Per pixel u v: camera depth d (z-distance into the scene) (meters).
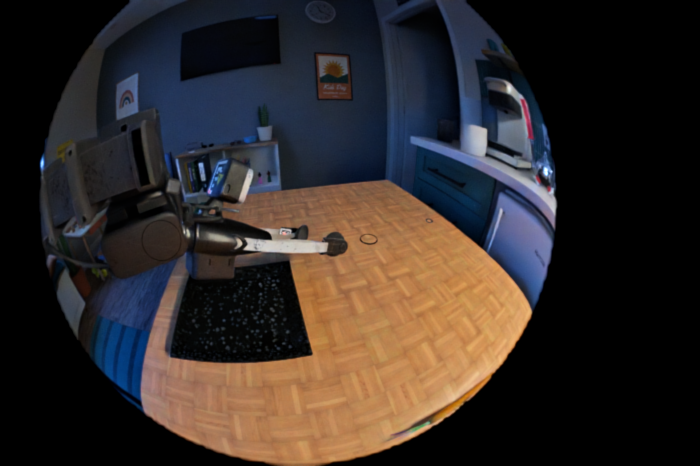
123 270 0.106
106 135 0.095
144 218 0.116
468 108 0.645
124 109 1.511
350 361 0.222
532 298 0.139
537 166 0.231
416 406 0.117
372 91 1.848
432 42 1.431
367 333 0.262
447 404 0.084
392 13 1.199
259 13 1.392
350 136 2.013
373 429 0.104
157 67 1.436
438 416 0.060
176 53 1.424
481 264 0.328
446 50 1.456
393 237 0.487
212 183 0.240
